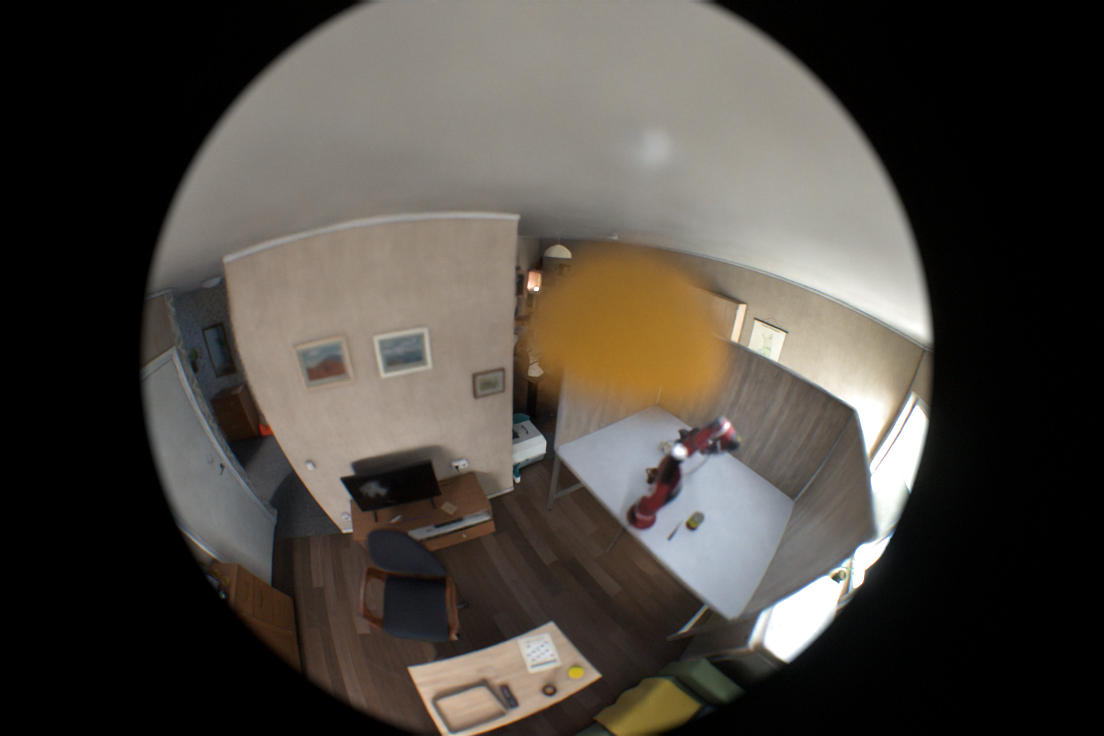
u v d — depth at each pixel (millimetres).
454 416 1829
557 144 345
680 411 2298
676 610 1138
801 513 821
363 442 1494
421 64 101
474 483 2009
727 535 1069
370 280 1192
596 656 878
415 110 188
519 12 53
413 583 1057
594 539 1990
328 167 275
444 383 1690
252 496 1076
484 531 1930
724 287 2497
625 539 1959
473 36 77
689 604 1155
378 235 1116
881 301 357
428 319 1471
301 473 1242
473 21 59
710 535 1111
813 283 1111
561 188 705
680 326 251
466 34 73
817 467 963
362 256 1113
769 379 1433
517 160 446
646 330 251
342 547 1446
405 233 1195
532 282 5942
